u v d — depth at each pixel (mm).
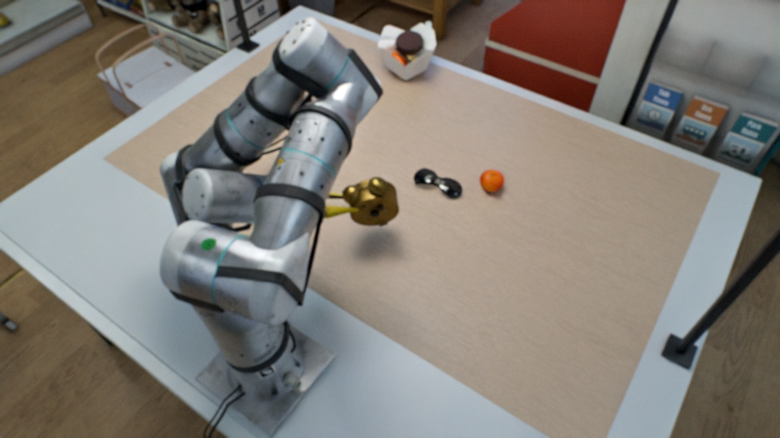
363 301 1233
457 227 1367
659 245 1322
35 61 3150
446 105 1676
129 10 3266
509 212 1396
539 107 1664
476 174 1484
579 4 1648
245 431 1053
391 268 1290
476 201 1421
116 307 1232
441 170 1496
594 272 1274
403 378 1116
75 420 1803
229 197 958
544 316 1202
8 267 2207
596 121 1621
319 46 883
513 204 1413
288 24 1989
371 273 1281
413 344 1163
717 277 1262
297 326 1195
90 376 1902
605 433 1038
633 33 1565
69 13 3228
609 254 1307
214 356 1152
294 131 870
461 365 1131
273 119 964
